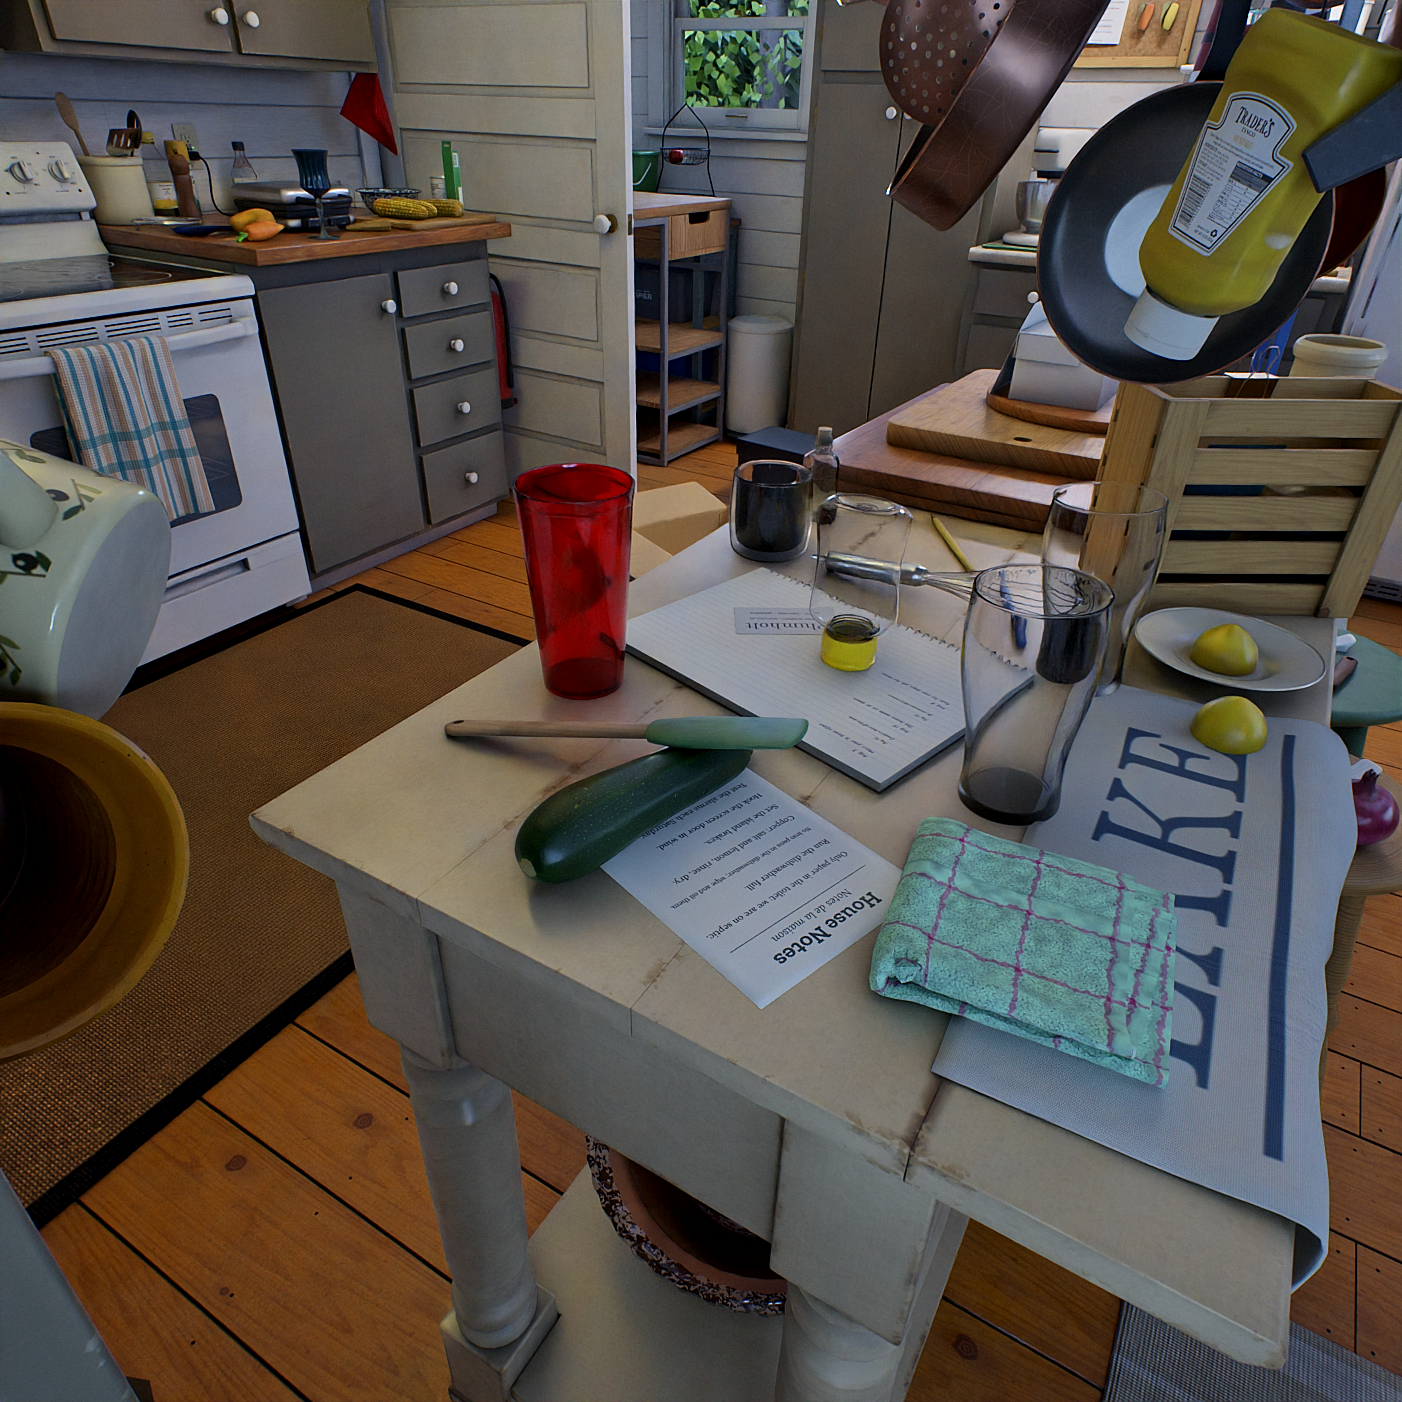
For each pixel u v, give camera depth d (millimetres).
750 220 4260
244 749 2217
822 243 3707
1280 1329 369
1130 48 3308
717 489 3841
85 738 251
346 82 3217
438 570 3106
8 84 2441
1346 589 884
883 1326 549
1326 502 845
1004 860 566
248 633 2695
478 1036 667
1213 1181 414
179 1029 1550
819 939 534
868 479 1138
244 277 2347
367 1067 1504
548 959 517
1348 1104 1495
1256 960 523
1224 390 870
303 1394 1127
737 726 614
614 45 2752
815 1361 621
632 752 685
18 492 231
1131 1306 1226
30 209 2404
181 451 2265
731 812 628
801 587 908
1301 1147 427
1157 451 808
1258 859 594
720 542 1023
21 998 252
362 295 2686
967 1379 1156
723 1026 482
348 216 2684
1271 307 701
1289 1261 393
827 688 750
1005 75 639
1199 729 709
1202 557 868
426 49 3107
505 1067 666
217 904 1790
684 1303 1031
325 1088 1471
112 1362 173
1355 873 1017
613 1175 1031
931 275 3554
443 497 3178
